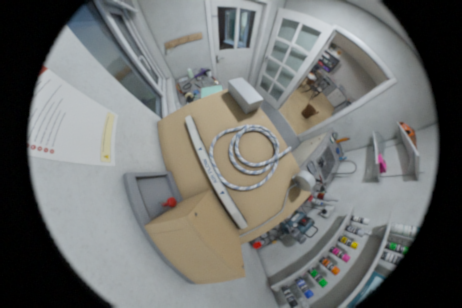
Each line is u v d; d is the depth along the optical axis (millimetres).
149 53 327
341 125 724
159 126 283
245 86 279
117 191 57
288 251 275
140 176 115
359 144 484
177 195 199
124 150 106
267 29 646
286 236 432
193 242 64
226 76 1520
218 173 236
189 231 70
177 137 272
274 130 298
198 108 312
